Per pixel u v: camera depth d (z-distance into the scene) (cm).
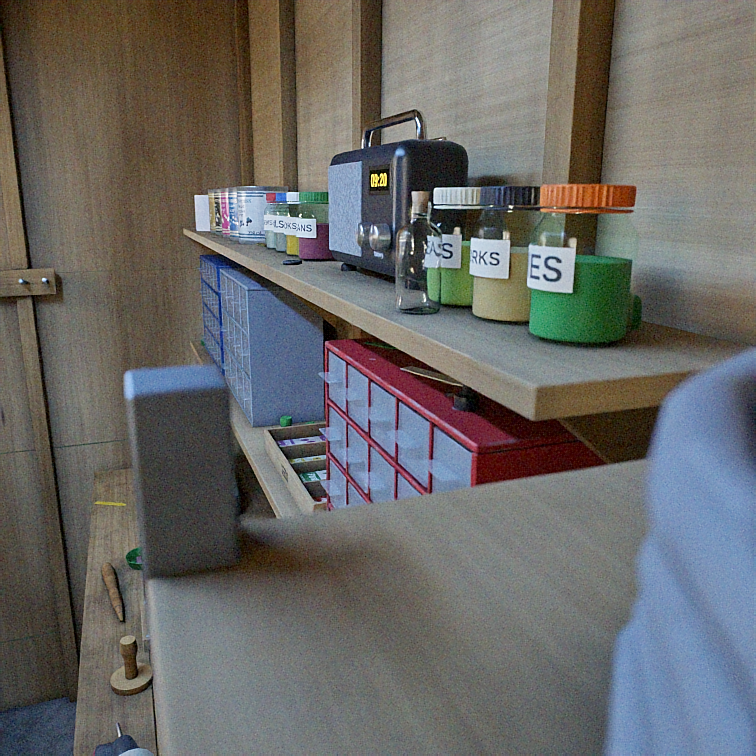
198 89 217.4
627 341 46.8
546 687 16.3
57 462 229.7
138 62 209.4
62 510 234.1
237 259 122.6
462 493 27.1
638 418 44.0
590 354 42.8
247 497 212.5
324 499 105.5
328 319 135.9
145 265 224.6
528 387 35.9
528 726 15.1
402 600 19.9
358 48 112.5
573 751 14.4
